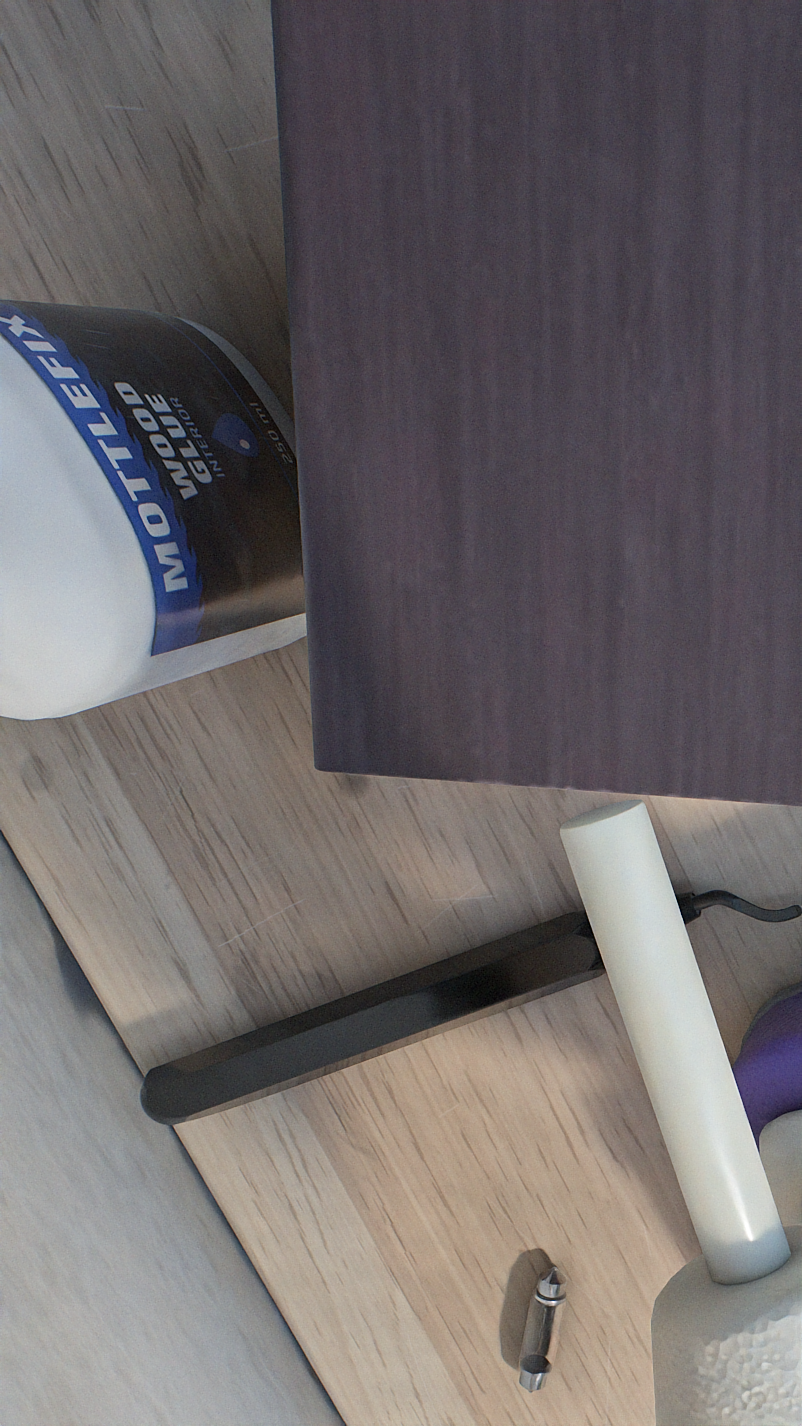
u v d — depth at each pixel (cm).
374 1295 44.0
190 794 40.3
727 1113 22.6
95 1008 44.9
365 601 27.0
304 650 38.7
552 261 25.0
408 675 27.3
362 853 40.1
